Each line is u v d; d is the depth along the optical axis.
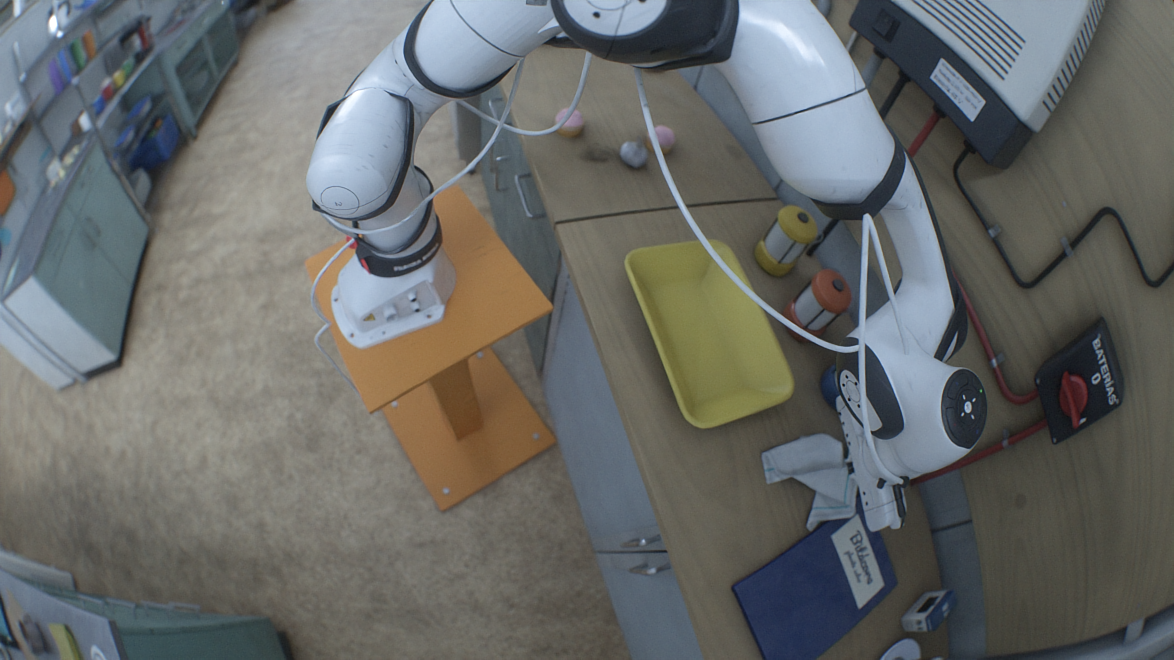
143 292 1.496
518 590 1.251
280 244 1.723
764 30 0.233
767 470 0.624
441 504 1.339
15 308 0.544
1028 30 0.154
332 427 1.407
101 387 1.217
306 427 1.389
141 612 0.562
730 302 0.724
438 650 1.112
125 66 1.027
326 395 1.456
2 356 0.904
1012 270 0.378
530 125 0.915
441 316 0.704
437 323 0.707
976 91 0.289
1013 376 0.407
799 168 0.286
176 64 1.490
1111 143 0.127
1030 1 0.121
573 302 0.875
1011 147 0.290
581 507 1.273
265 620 0.926
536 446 1.470
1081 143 0.188
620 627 1.142
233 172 1.913
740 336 0.705
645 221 0.817
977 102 0.295
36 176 0.611
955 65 0.301
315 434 1.384
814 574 0.537
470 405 1.245
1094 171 0.180
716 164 0.931
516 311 0.734
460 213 0.816
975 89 0.289
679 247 0.723
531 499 1.398
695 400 0.661
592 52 0.259
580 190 0.834
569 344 0.972
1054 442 0.281
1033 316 0.358
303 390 1.449
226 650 0.639
